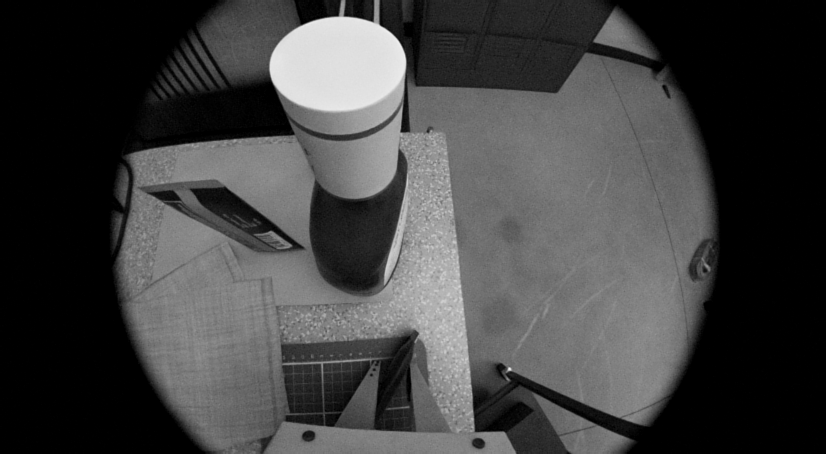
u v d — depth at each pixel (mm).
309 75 69
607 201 1396
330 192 120
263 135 405
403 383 263
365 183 109
